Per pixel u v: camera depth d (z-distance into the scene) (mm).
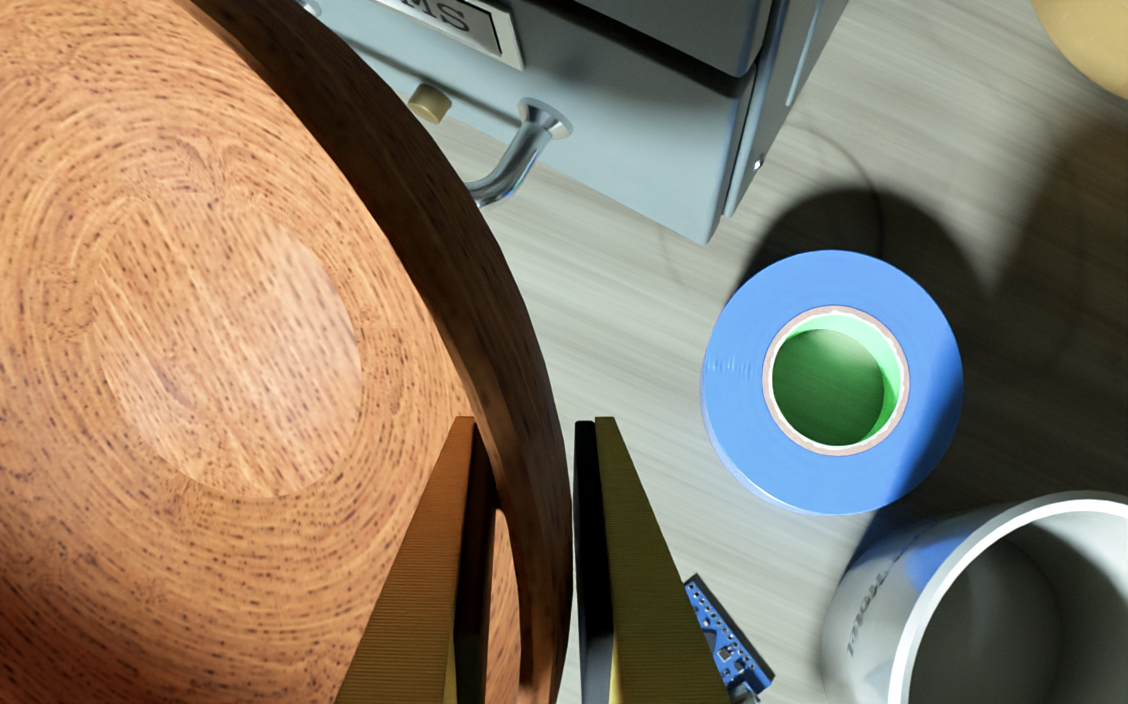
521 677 79
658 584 78
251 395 135
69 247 133
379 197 67
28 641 138
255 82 103
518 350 75
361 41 274
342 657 130
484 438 72
